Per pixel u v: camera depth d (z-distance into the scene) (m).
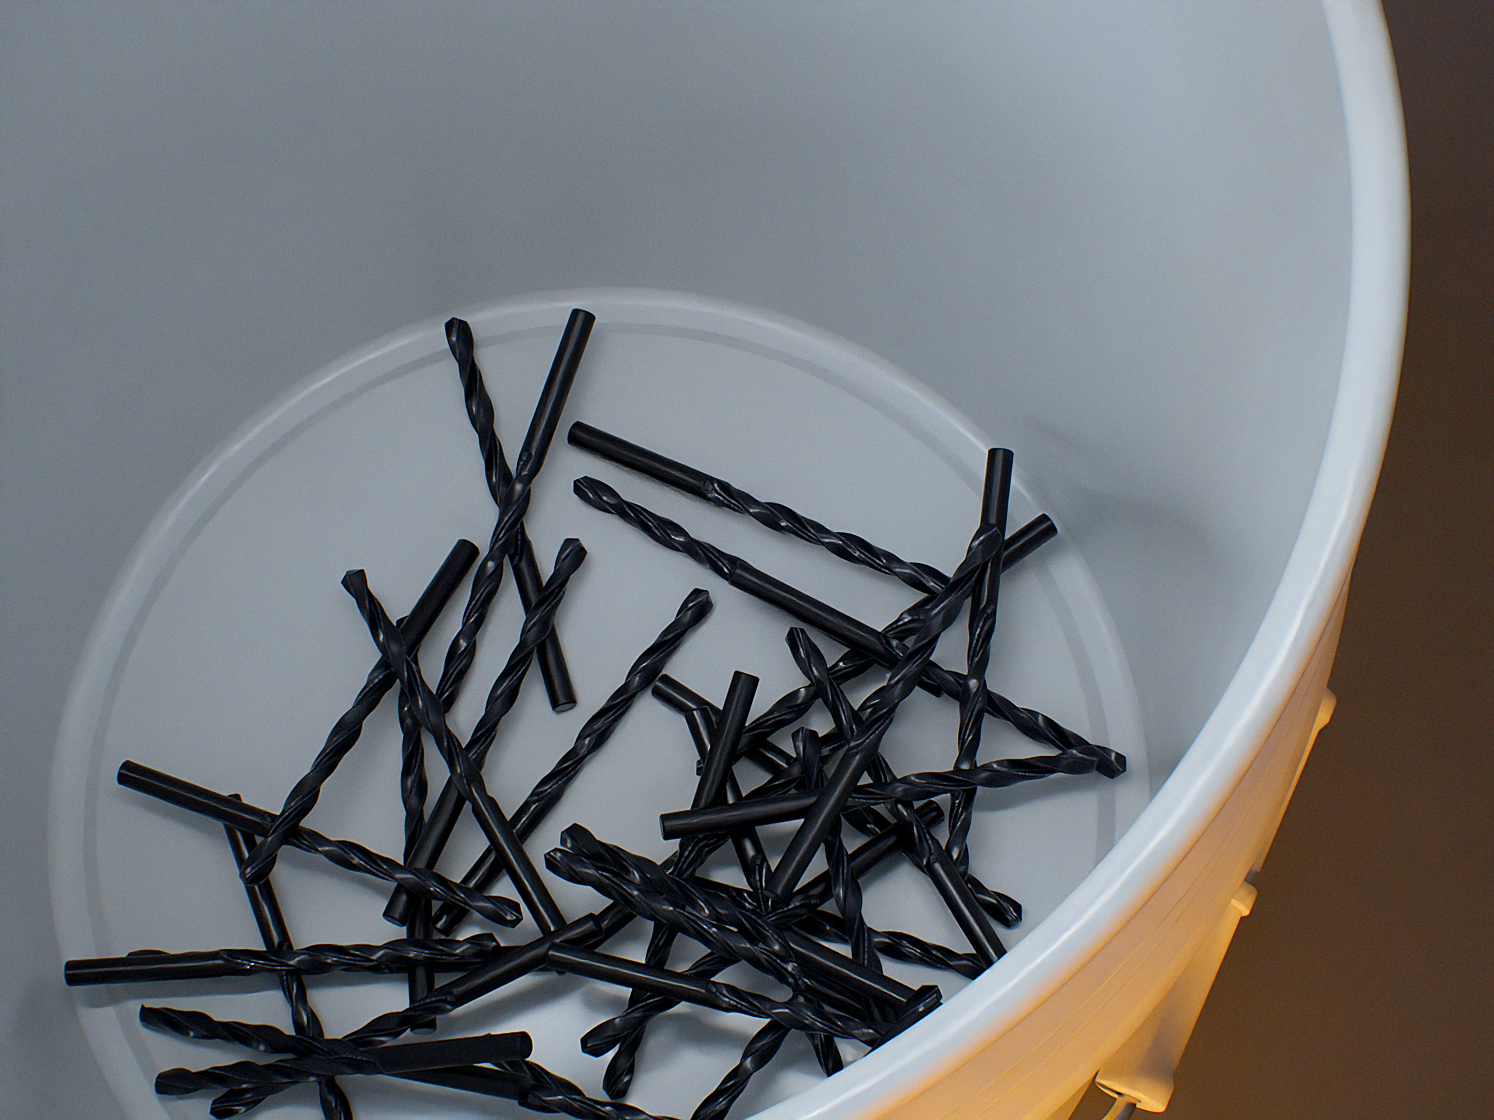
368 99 0.818
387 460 0.913
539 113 0.837
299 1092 0.868
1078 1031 0.562
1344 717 0.887
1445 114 0.931
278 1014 0.874
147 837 0.888
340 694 0.896
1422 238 0.922
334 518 0.909
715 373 0.915
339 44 0.793
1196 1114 0.861
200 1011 0.875
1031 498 0.905
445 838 0.870
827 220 0.857
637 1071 0.865
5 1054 0.770
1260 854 0.695
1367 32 0.539
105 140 0.779
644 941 0.874
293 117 0.814
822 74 0.789
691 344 0.917
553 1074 0.861
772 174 0.847
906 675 0.860
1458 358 0.912
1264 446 0.647
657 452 0.910
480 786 0.867
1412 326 0.915
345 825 0.887
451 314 0.926
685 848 0.861
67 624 0.891
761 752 0.880
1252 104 0.608
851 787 0.852
